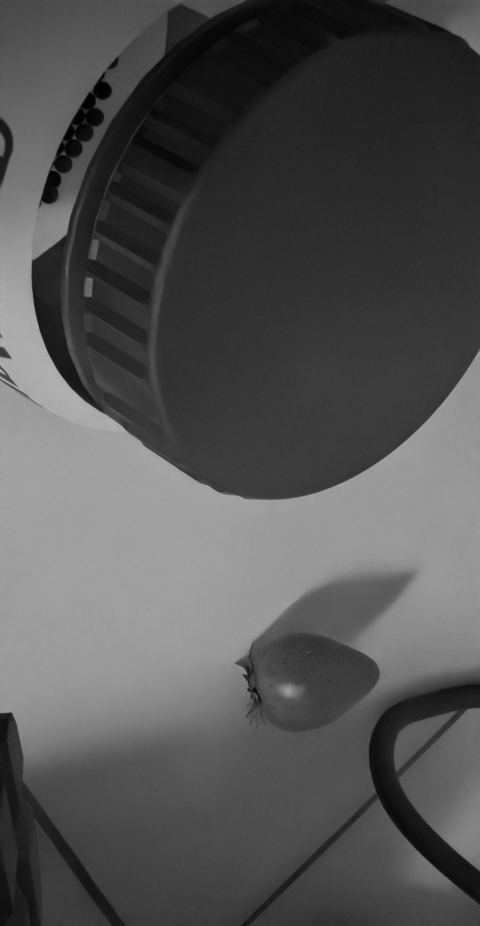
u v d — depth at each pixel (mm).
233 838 561
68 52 323
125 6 324
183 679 522
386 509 542
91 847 527
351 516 535
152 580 500
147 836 539
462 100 331
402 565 556
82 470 471
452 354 356
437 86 327
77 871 528
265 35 316
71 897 530
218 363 323
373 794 592
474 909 651
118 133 317
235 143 306
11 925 164
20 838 173
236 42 316
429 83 325
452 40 325
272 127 309
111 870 535
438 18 480
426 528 556
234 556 514
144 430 327
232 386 327
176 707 524
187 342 317
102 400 338
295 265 324
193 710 529
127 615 500
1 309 335
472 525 568
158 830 540
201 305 315
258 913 582
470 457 555
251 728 546
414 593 564
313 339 333
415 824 537
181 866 552
